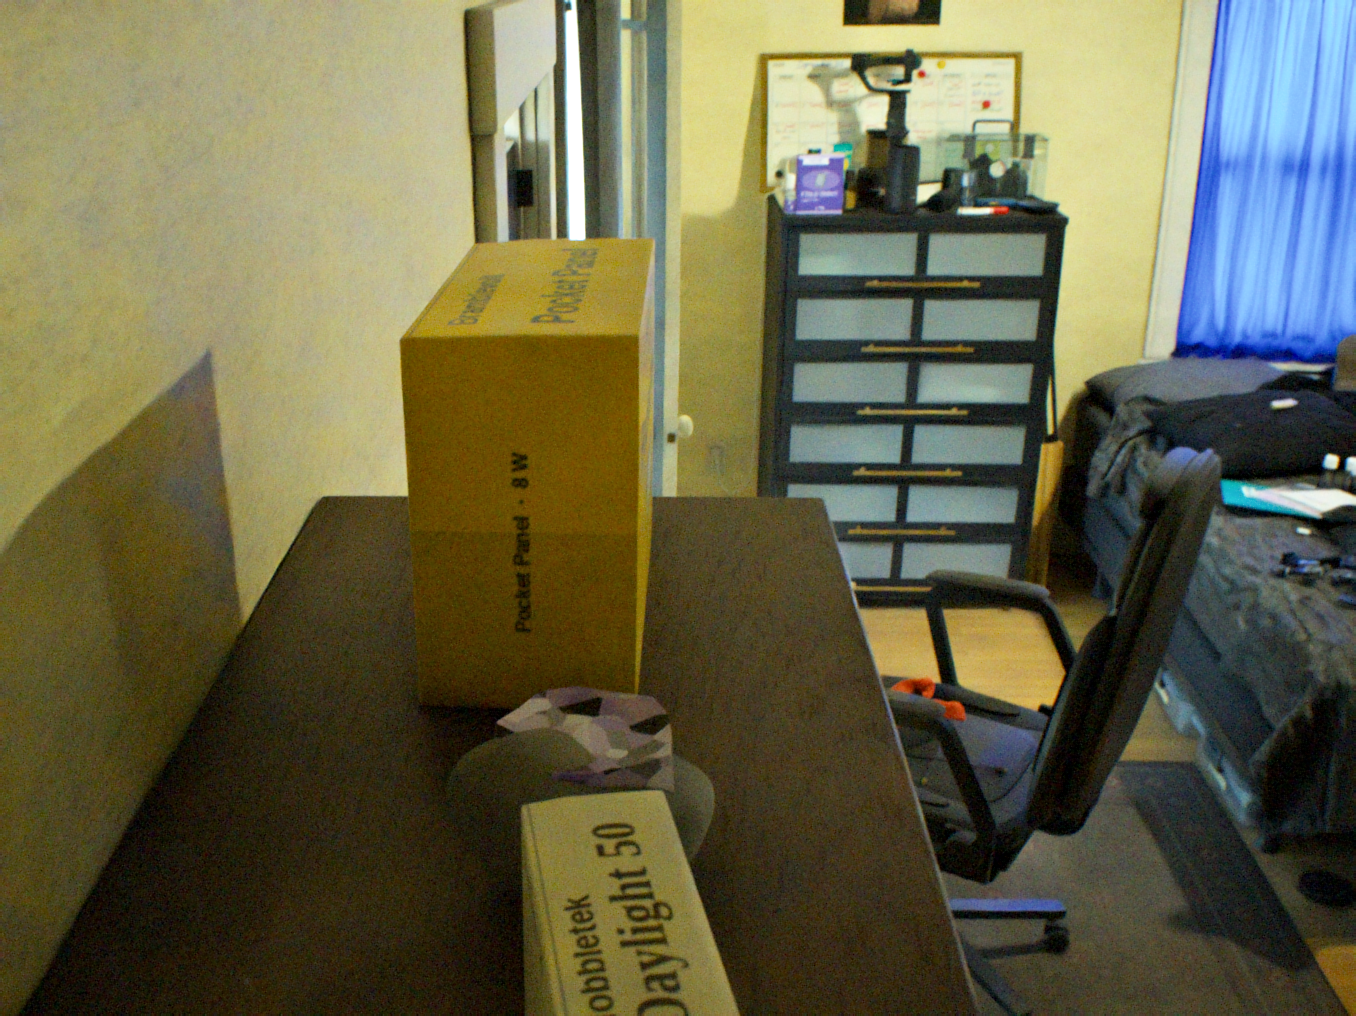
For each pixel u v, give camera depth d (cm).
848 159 412.7
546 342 39.5
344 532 59.3
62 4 34.2
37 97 32.9
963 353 402.2
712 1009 20.3
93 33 36.2
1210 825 323.8
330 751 43.0
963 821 243.5
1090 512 427.7
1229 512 343.5
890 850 36.6
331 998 32.6
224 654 49.4
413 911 35.5
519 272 47.6
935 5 407.4
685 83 428.5
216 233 47.5
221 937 34.9
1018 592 272.3
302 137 59.3
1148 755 355.0
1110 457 395.0
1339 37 393.9
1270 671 294.1
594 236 218.5
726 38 421.0
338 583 54.5
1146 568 211.4
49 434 34.3
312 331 61.8
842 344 406.6
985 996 276.6
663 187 284.9
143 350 40.7
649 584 52.9
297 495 59.6
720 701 44.5
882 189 419.4
